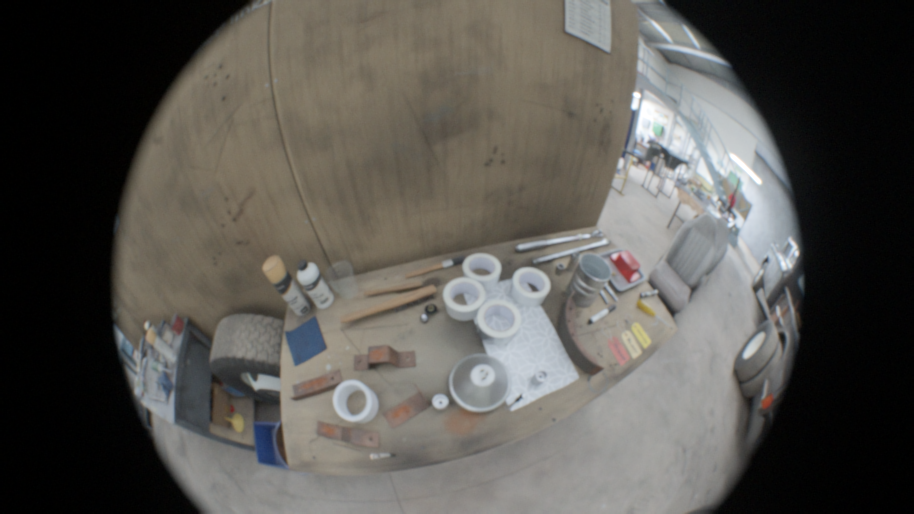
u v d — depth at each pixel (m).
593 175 0.747
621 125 0.575
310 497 0.665
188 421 0.269
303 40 0.187
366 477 0.851
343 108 0.382
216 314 0.625
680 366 1.146
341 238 0.657
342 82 0.328
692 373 1.068
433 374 0.537
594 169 0.724
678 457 0.639
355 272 0.777
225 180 0.341
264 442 0.768
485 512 0.734
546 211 0.832
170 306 0.420
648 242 2.183
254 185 0.408
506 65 0.391
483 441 0.426
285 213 0.517
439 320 0.639
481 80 0.419
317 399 0.467
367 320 0.635
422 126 0.487
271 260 0.491
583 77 0.423
